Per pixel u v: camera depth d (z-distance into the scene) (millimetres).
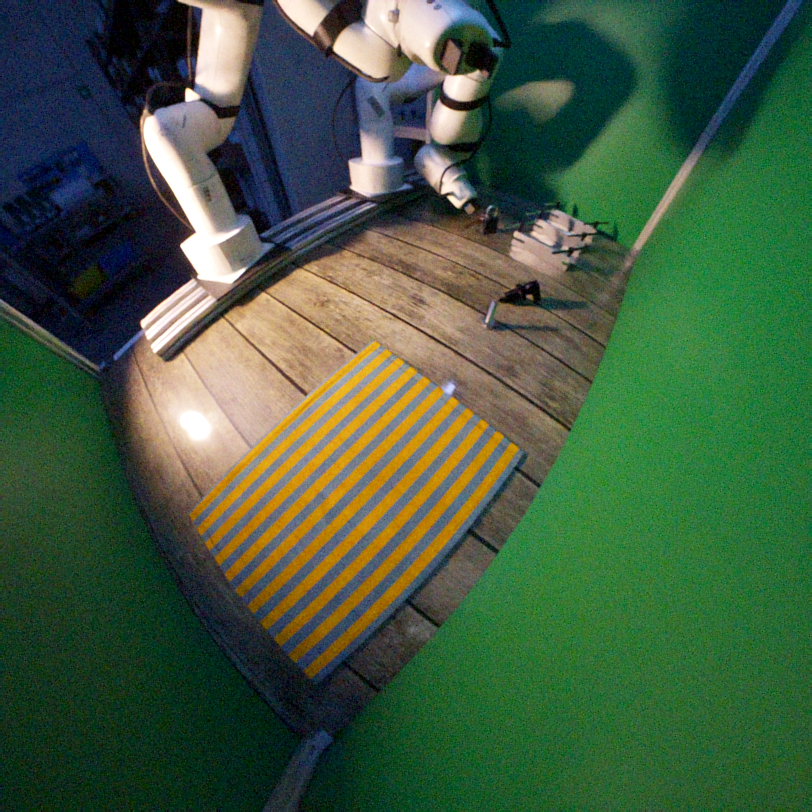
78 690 78
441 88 301
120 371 378
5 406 151
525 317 395
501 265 460
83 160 2276
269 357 369
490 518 268
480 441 303
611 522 113
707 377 93
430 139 632
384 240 503
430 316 395
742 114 155
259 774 111
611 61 267
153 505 270
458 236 509
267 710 171
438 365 354
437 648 182
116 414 334
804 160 59
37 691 63
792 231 60
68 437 219
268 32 476
